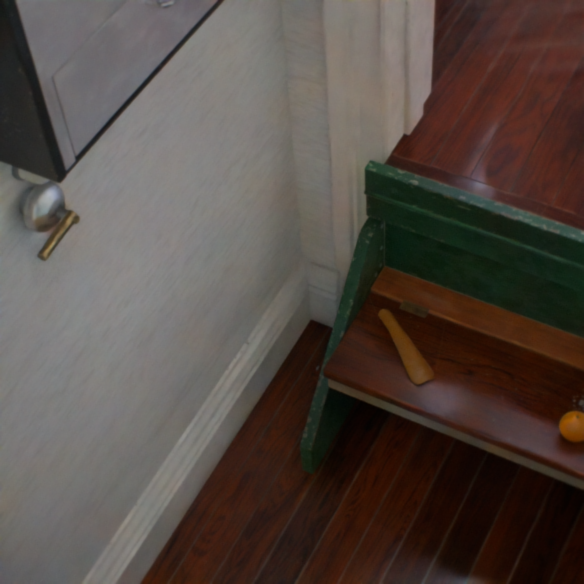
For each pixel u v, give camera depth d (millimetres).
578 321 1845
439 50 1976
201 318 1840
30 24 973
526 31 1997
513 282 1854
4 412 1385
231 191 1772
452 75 1931
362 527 1986
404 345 1869
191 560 1966
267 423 2138
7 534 1497
